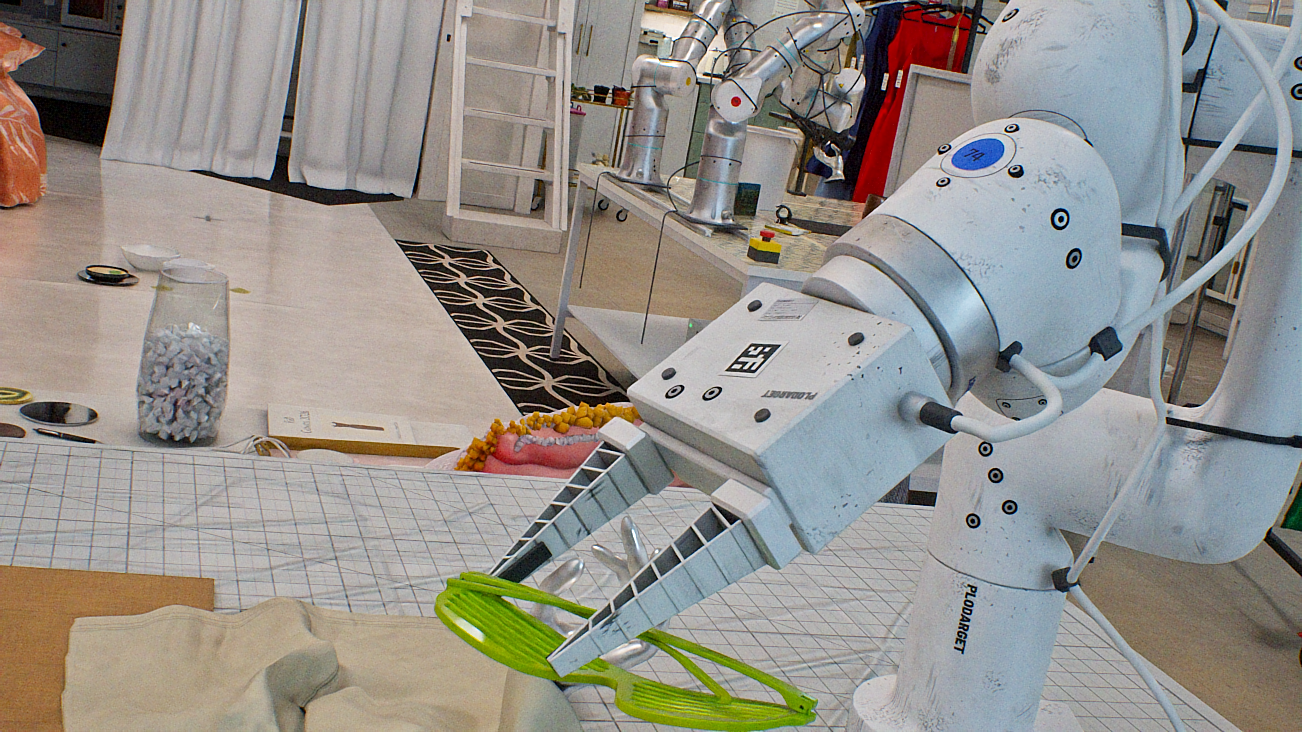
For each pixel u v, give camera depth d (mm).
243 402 4801
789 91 4807
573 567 932
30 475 1257
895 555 1442
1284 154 620
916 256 574
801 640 1200
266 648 998
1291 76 752
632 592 536
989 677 845
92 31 11292
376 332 5997
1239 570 4900
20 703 892
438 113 9506
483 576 575
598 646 528
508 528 1330
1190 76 767
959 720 853
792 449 535
